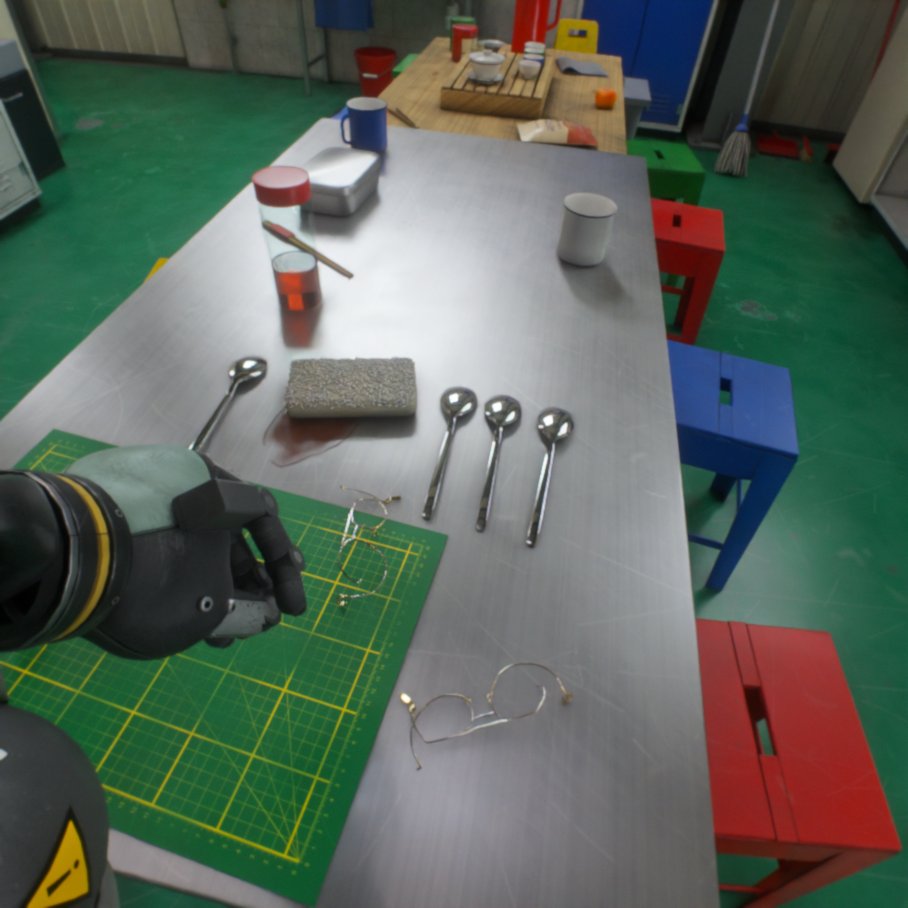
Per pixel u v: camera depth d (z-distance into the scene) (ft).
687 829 1.303
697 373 4.051
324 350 2.430
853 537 4.993
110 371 2.276
